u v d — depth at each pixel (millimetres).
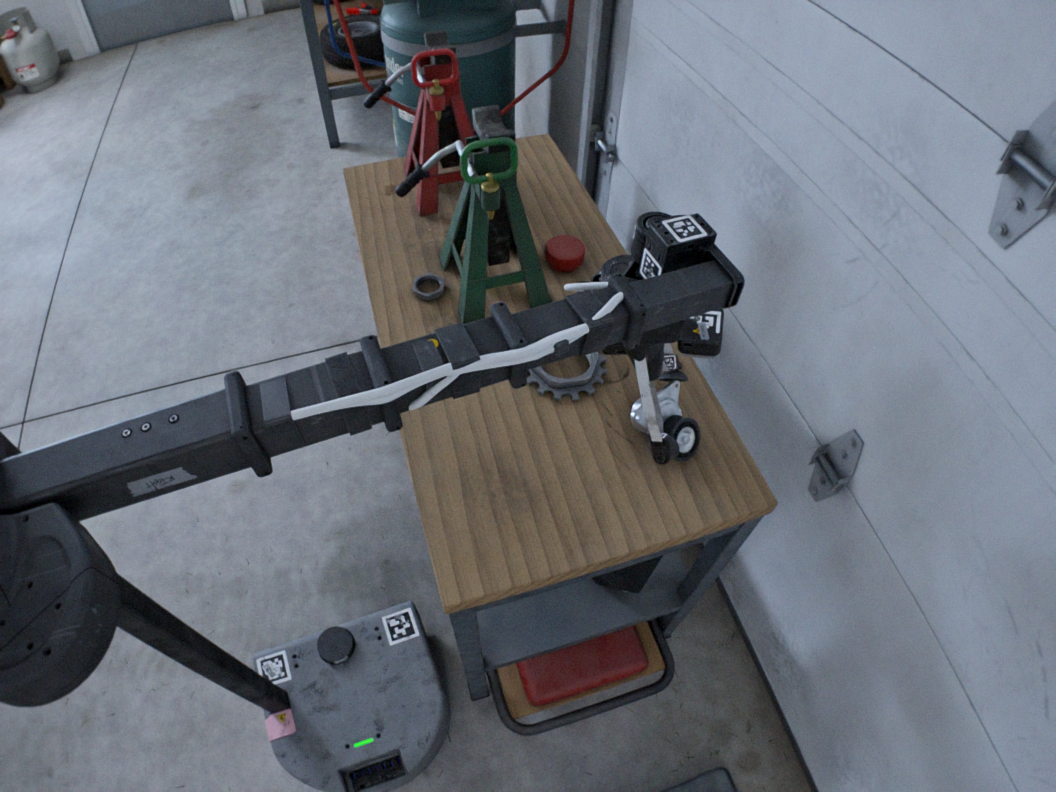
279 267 2059
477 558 761
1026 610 576
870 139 670
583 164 1496
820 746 1054
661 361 708
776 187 873
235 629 1330
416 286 1032
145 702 1217
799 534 1021
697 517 794
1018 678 593
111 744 1155
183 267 2069
